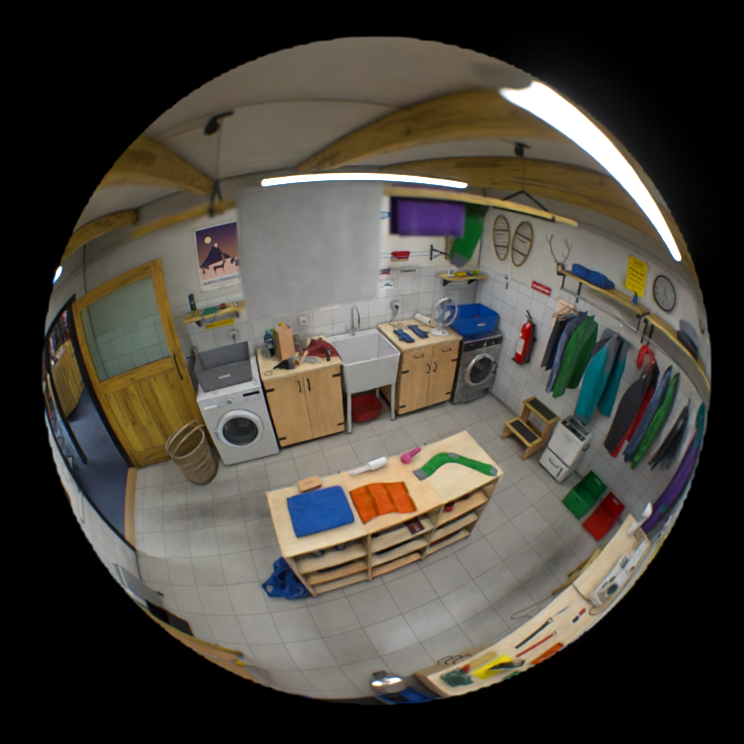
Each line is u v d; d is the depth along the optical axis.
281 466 2.738
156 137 0.330
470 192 2.854
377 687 0.771
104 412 1.984
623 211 1.114
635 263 1.508
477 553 1.967
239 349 2.606
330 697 0.699
